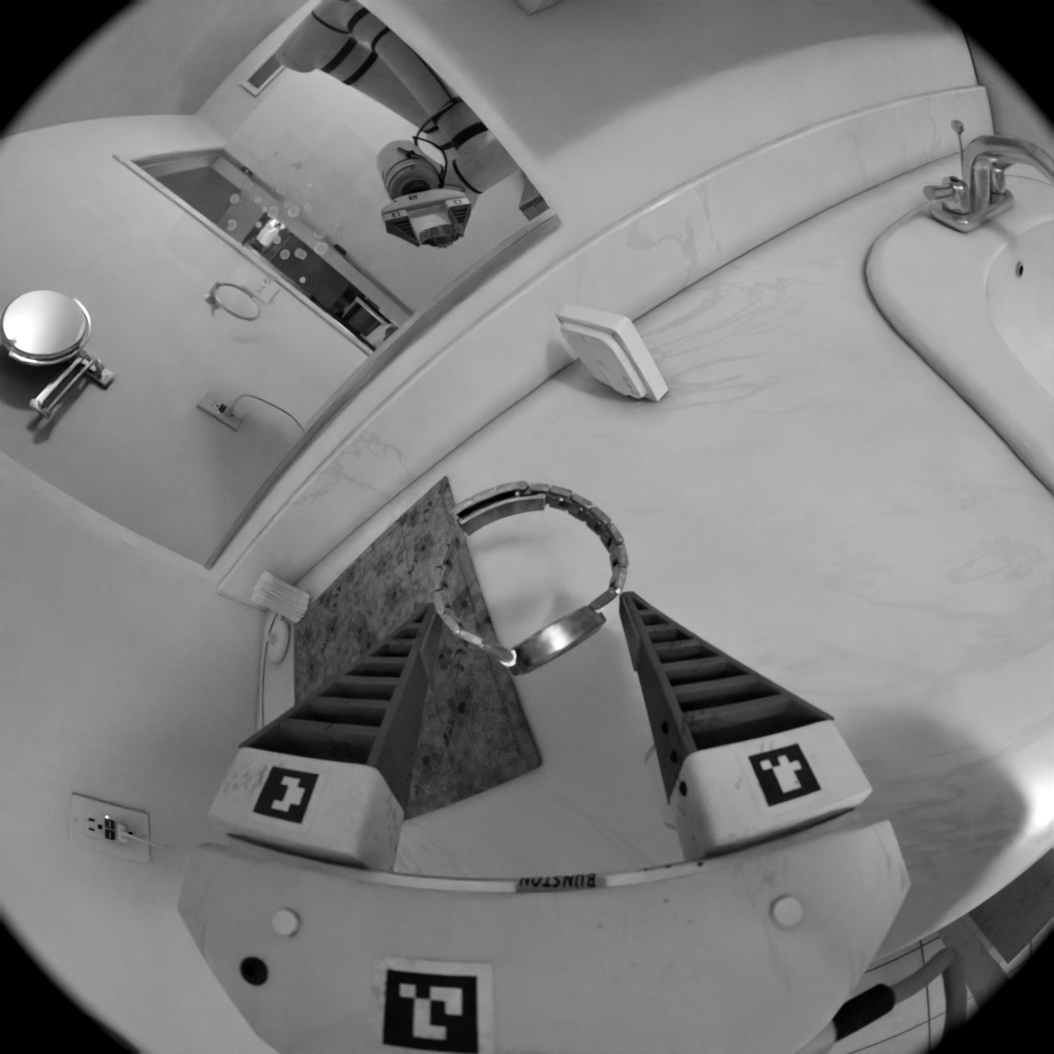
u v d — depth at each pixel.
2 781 0.127
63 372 0.241
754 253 0.336
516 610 0.323
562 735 0.255
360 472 0.464
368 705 0.099
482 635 0.326
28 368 0.209
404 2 0.127
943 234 0.188
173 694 0.420
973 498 0.154
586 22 0.163
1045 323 0.179
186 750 0.393
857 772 0.062
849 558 0.196
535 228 0.312
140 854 0.243
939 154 0.202
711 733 0.091
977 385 0.156
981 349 0.155
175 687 0.429
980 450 0.156
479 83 0.203
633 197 0.305
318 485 0.462
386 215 0.274
